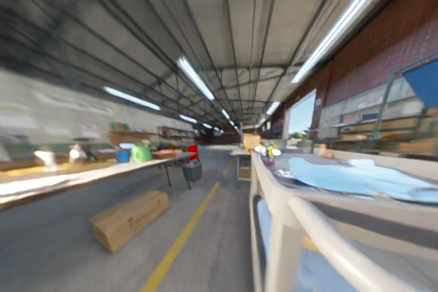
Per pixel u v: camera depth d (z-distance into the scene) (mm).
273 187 152
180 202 1050
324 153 583
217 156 4087
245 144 1659
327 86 3726
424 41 1718
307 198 122
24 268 522
